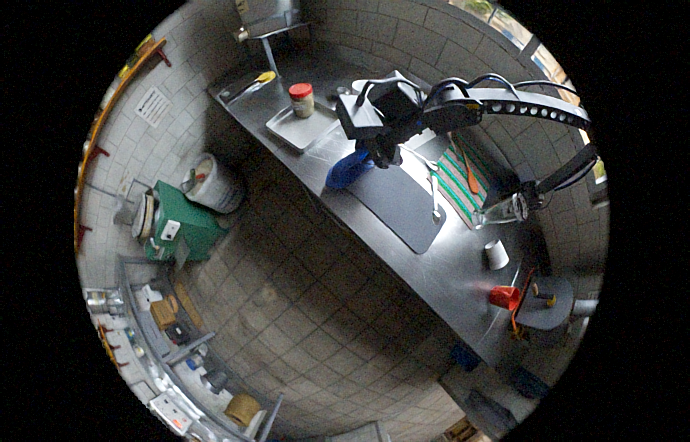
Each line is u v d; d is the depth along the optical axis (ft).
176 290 3.506
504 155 1.139
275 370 3.299
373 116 0.595
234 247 3.995
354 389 3.217
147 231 1.446
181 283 3.628
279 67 1.707
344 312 3.769
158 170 1.852
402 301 3.831
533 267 1.092
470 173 1.310
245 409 1.660
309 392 3.145
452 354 3.279
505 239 1.251
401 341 3.597
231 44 1.144
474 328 1.069
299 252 4.025
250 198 4.259
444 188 1.312
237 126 3.281
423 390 3.089
